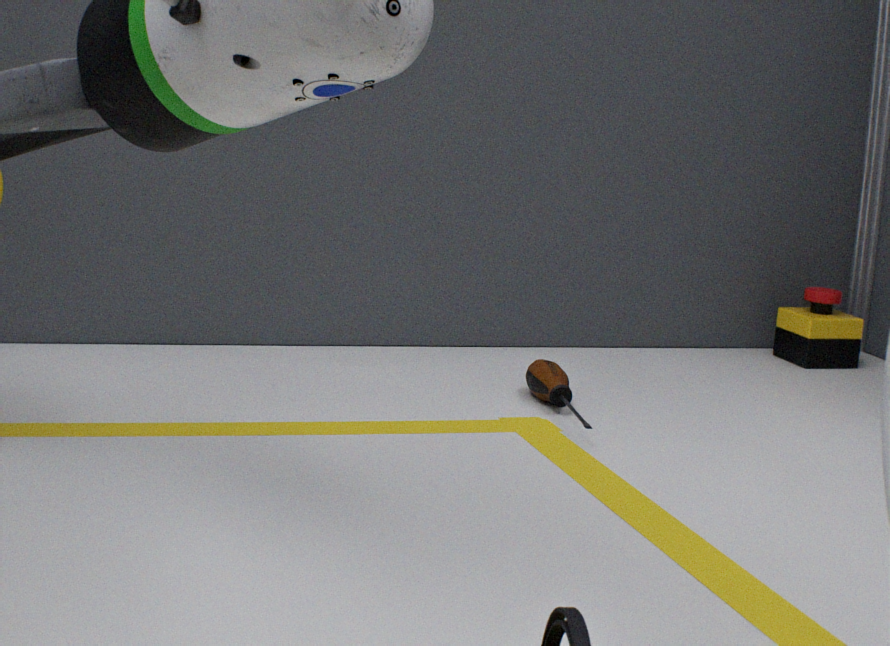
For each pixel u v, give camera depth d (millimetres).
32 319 1192
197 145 1202
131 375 1098
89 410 977
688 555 747
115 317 1213
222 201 1219
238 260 1234
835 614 667
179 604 632
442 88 1254
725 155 1351
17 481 798
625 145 1318
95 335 1211
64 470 828
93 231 1191
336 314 1271
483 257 1300
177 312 1228
